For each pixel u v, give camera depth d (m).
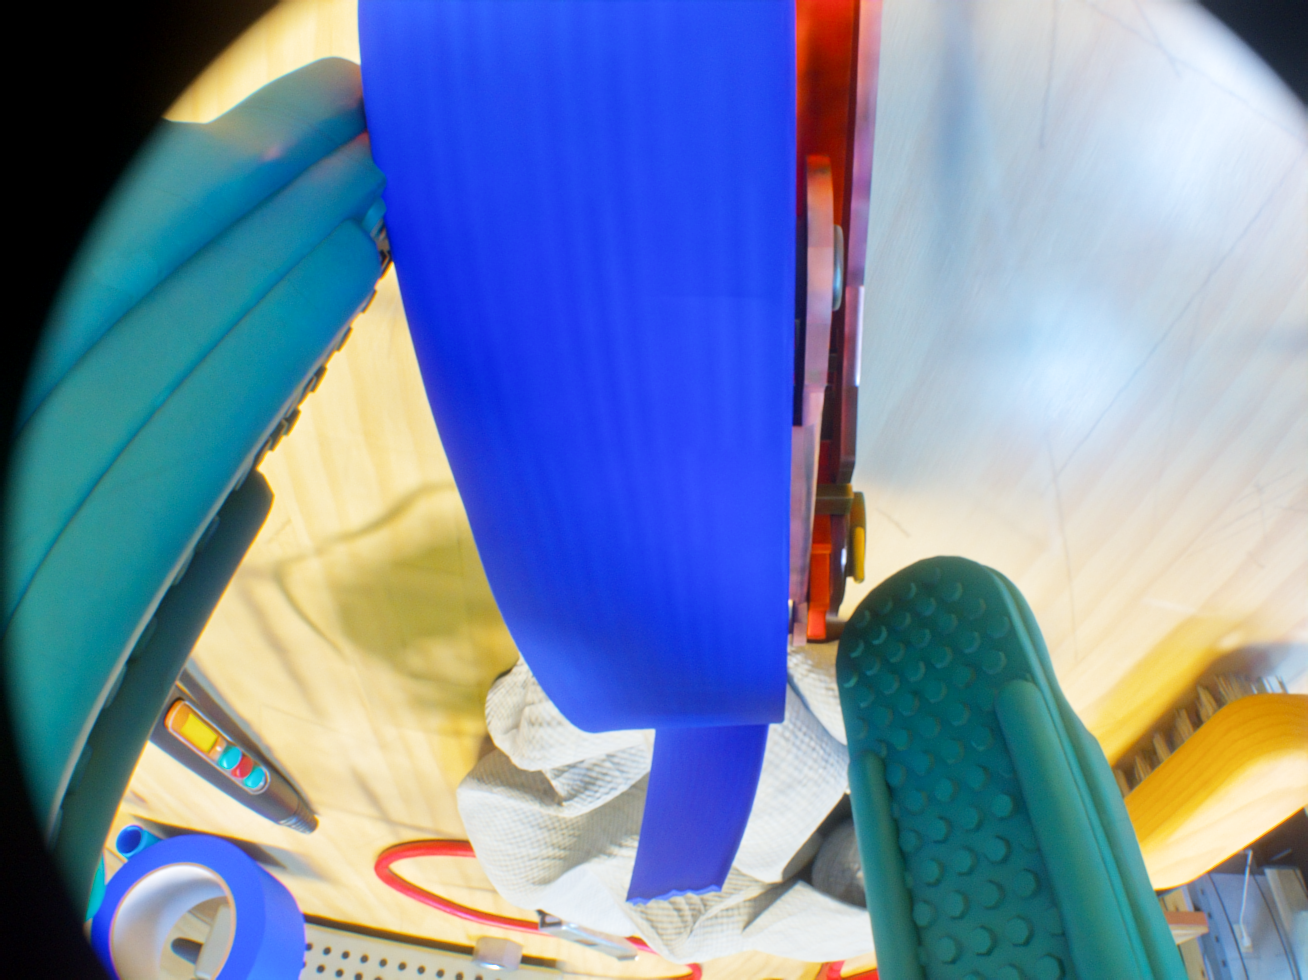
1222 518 0.128
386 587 0.157
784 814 0.143
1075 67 0.074
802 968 0.439
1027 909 0.061
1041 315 0.100
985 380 0.109
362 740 0.221
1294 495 0.122
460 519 0.140
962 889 0.067
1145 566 0.139
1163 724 0.187
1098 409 0.112
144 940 0.299
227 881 0.305
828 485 0.081
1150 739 0.193
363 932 0.465
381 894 0.373
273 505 0.139
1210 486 0.122
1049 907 0.060
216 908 0.480
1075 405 0.112
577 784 0.171
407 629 0.169
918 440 0.119
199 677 0.198
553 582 0.052
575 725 0.074
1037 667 0.074
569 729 0.148
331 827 0.291
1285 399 0.106
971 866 0.067
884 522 0.134
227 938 0.406
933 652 0.083
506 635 0.170
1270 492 0.122
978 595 0.083
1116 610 0.150
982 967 0.062
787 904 0.167
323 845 0.313
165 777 0.269
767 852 0.153
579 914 0.256
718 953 0.186
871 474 0.125
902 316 0.102
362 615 0.166
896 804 0.078
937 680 0.082
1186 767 0.162
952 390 0.111
